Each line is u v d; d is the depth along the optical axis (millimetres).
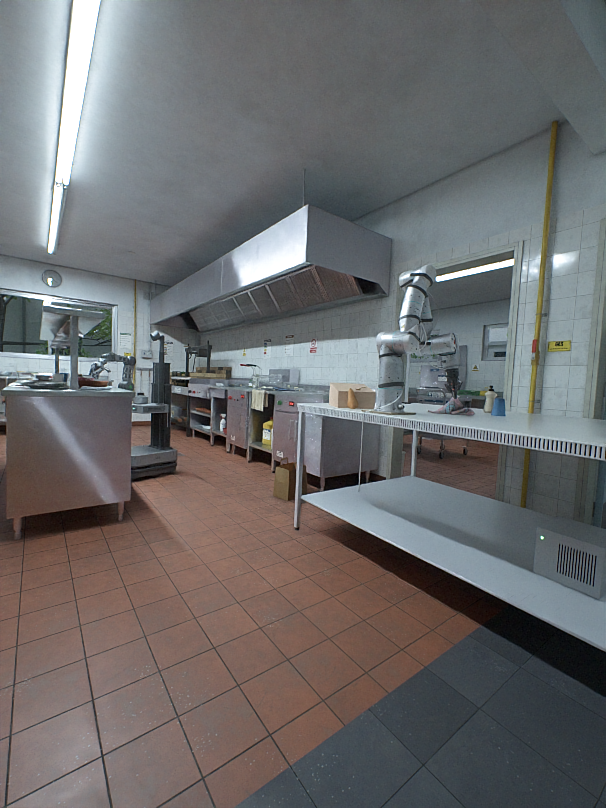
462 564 1606
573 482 2341
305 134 2609
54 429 2166
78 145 2850
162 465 3601
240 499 3015
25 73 2178
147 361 7069
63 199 3567
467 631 1500
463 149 2697
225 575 1845
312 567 1962
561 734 1066
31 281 5908
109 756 950
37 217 4231
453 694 1189
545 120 2374
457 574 1518
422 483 2919
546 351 2464
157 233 4553
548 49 1567
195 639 1387
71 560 1926
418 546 1768
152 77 2167
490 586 1437
